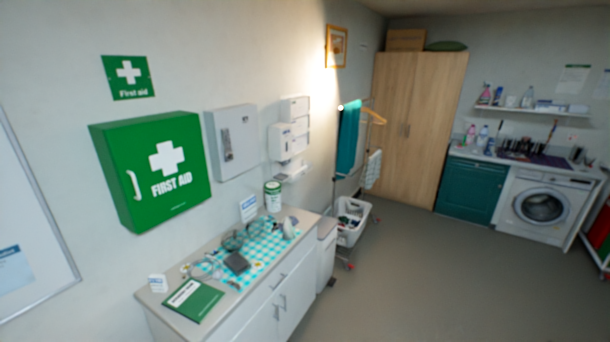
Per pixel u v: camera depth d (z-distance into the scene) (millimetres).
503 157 2729
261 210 1699
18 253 750
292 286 1542
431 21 3078
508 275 2373
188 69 1093
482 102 2964
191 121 1018
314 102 2085
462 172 2934
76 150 825
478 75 3017
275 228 1494
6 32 651
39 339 848
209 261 1257
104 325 1020
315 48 1923
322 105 2216
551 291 2212
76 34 765
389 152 3386
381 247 2712
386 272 2390
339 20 2152
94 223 913
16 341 798
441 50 2788
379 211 3364
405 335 1841
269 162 1733
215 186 1365
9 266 740
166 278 1163
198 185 1115
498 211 2891
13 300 763
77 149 826
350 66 2552
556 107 2633
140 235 1068
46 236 797
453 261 2533
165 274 1184
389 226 3060
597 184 2382
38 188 753
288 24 1595
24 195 735
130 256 1051
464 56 2628
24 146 722
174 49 1024
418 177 3297
